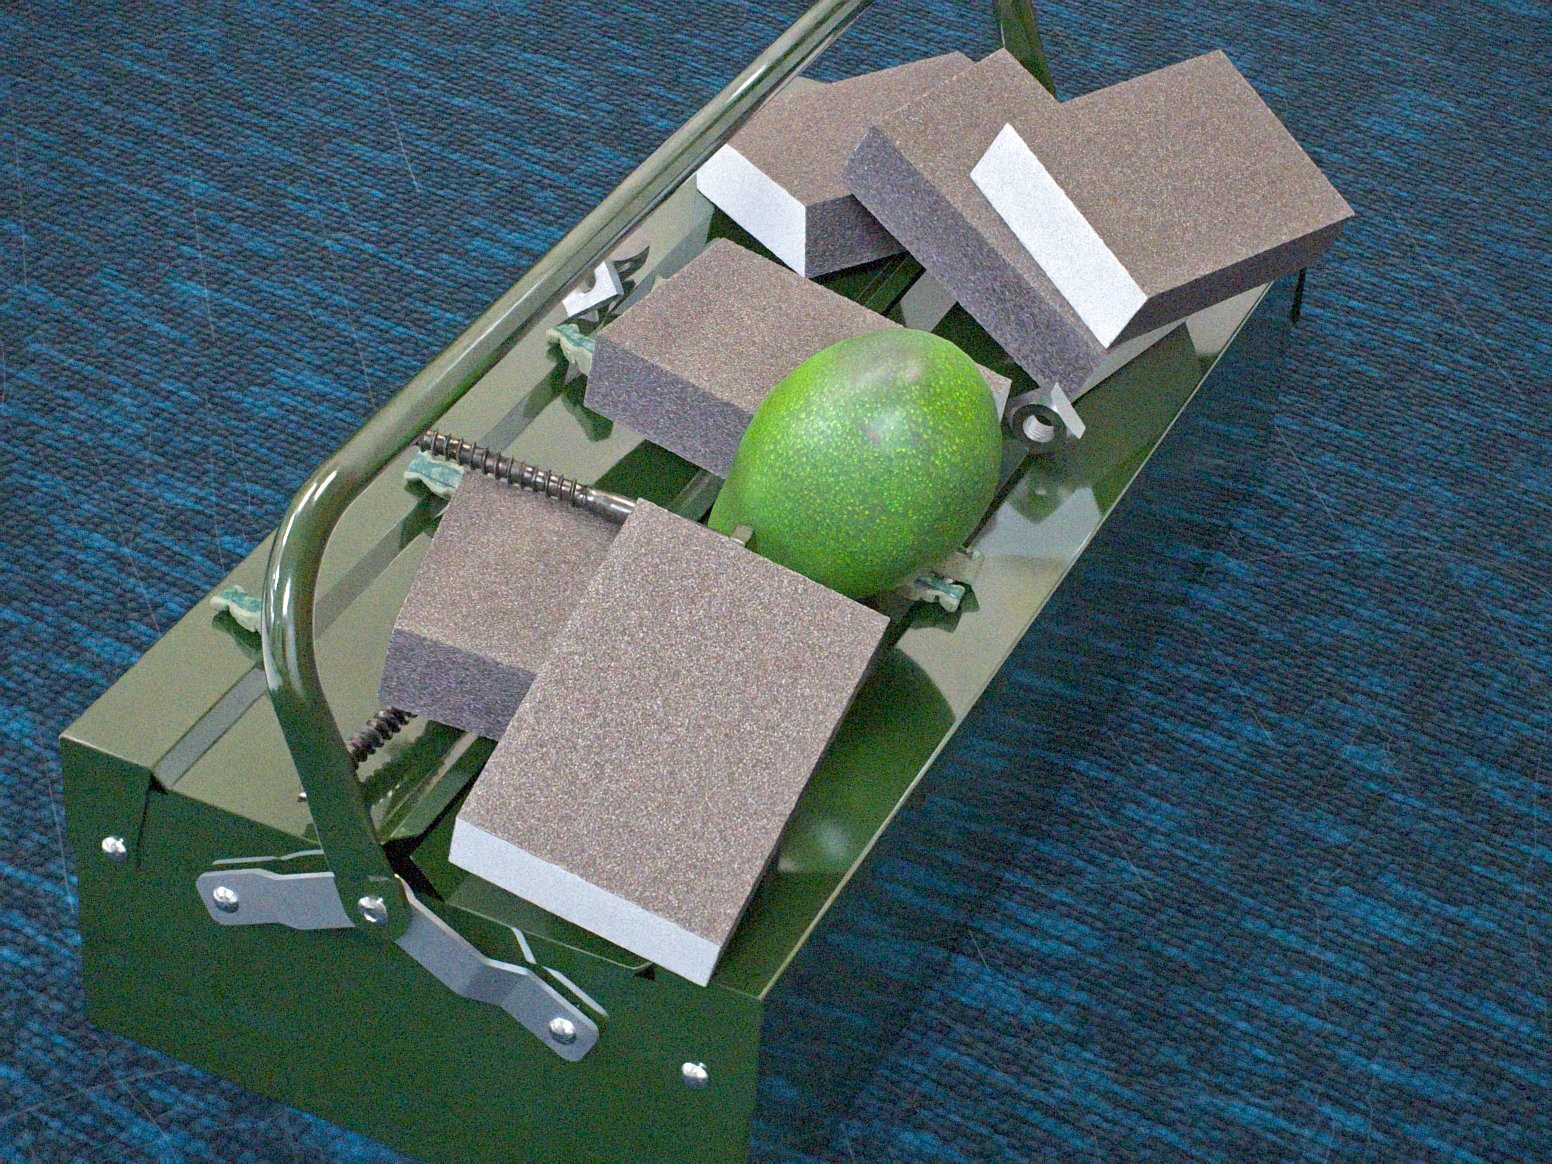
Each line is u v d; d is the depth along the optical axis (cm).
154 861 92.8
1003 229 106.9
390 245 132.2
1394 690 114.7
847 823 91.1
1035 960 102.9
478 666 89.4
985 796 100.2
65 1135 94.3
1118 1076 99.3
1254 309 113.1
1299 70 149.1
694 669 87.0
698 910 83.9
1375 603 118.5
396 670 90.0
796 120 114.9
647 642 87.1
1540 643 117.3
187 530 116.8
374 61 143.6
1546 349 132.5
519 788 84.7
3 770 106.3
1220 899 105.7
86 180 134.5
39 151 136.0
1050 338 106.5
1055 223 105.6
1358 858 107.7
